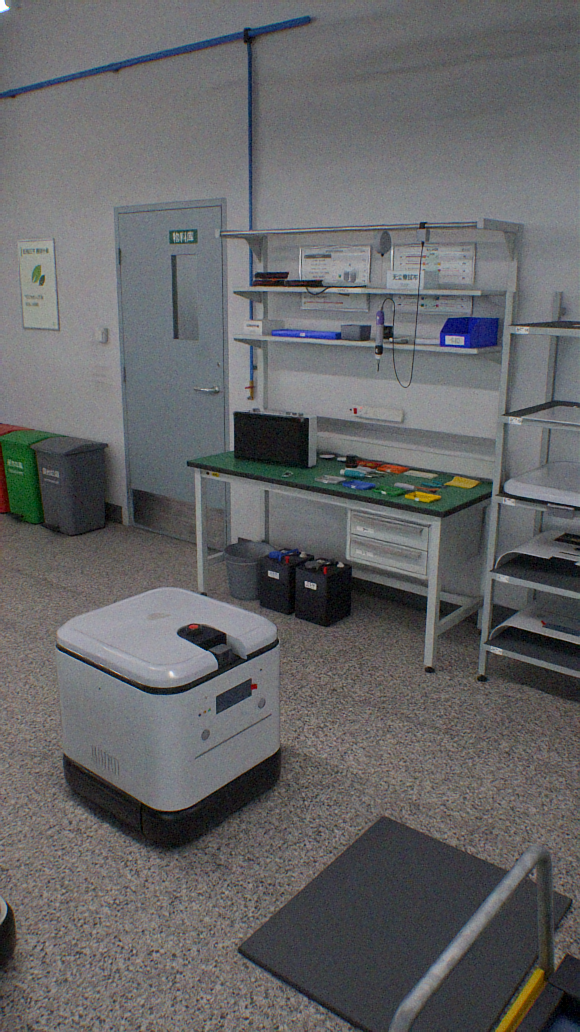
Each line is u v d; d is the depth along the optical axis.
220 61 4.368
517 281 3.524
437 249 3.809
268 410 4.561
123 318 5.294
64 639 2.550
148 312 5.134
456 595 3.929
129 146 4.934
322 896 2.247
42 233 5.641
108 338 5.429
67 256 5.521
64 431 5.957
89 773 2.616
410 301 3.957
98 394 5.619
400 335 3.964
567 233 3.422
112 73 4.896
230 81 4.355
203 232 4.705
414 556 3.511
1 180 5.814
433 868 2.358
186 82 4.548
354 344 3.813
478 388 3.834
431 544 3.449
